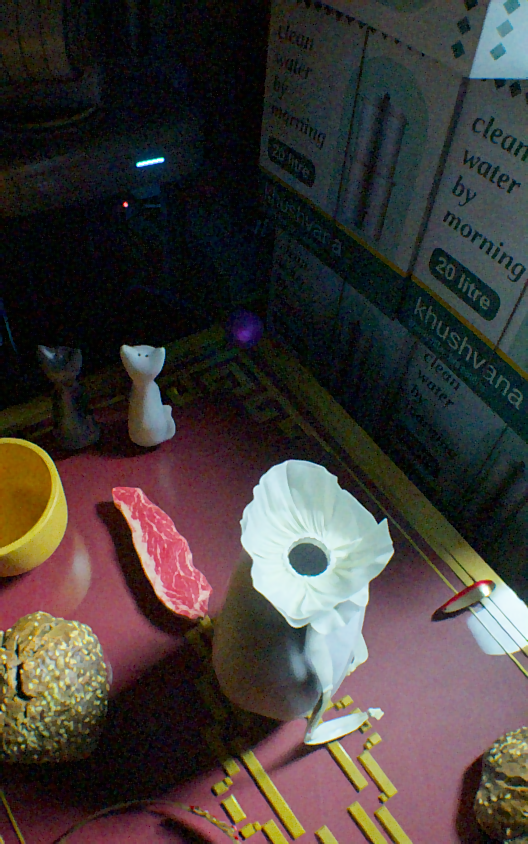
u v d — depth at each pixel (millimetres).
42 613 432
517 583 809
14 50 526
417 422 796
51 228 858
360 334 788
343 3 446
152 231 1841
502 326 536
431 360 722
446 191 527
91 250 925
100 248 933
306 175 681
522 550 702
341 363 856
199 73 1133
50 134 595
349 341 816
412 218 572
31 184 592
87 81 607
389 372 769
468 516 773
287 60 612
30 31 513
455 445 743
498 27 337
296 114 644
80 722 369
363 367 814
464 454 734
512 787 359
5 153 568
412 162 538
